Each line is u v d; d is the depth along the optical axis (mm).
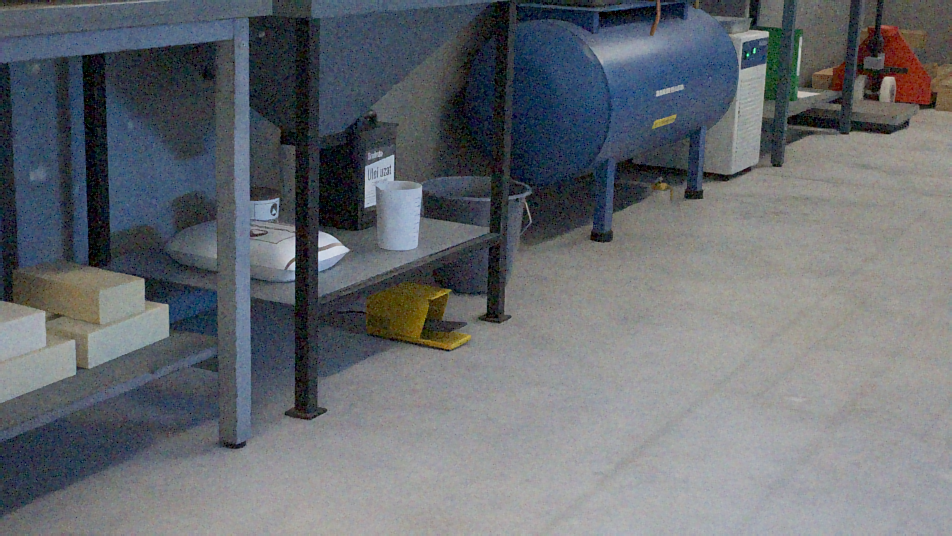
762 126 5943
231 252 2630
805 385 3209
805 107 6322
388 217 3311
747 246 4522
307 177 2789
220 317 2673
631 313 3731
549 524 2444
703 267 4237
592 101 4232
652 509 2519
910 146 6605
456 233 3535
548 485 2607
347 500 2512
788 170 5881
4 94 2829
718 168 5571
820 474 2703
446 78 4527
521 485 2603
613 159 4480
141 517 2416
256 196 3352
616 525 2449
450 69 4541
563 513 2490
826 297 3952
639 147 4662
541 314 3693
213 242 3073
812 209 5122
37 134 3022
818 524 2481
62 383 2455
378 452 2735
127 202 3298
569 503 2532
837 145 6561
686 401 3078
